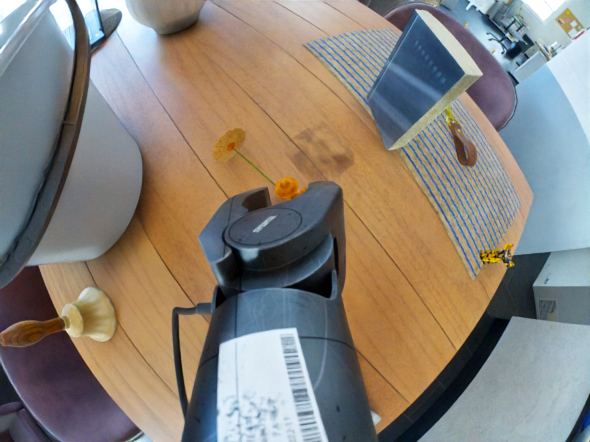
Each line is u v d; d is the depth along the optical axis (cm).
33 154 7.3
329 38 34.8
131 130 26.6
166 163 26.5
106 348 20.5
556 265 115.6
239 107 29.5
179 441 19.1
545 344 61.7
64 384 20.4
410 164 31.2
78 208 13.8
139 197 25.2
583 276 78.2
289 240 9.1
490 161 35.2
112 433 18.2
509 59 207.6
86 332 17.1
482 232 31.4
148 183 25.7
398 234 29.2
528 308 119.0
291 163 28.9
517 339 81.7
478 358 98.6
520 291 119.9
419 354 26.4
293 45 33.5
